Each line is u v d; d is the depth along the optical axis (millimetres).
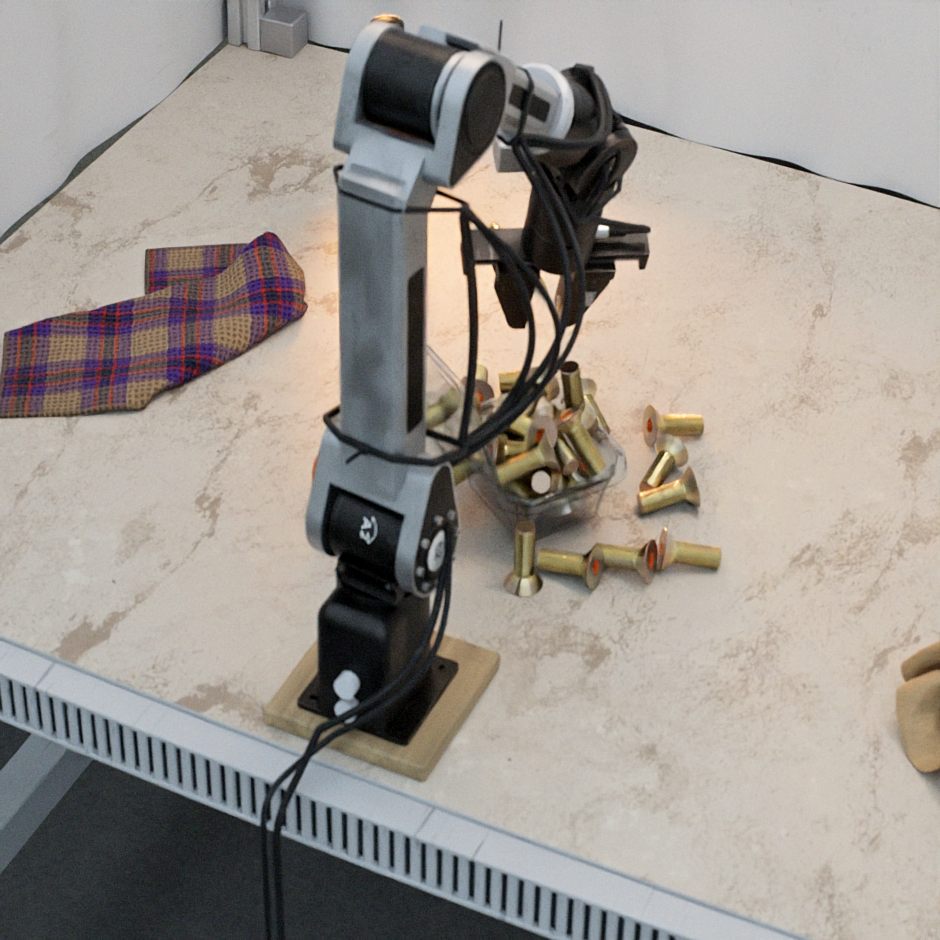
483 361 2079
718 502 1929
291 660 1769
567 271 1628
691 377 2066
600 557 1842
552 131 1669
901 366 2087
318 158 2351
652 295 2167
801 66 2310
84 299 2146
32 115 2230
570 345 1626
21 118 2215
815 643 1794
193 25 2477
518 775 1678
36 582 1833
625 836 1632
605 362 2081
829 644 1793
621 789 1669
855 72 2277
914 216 2290
